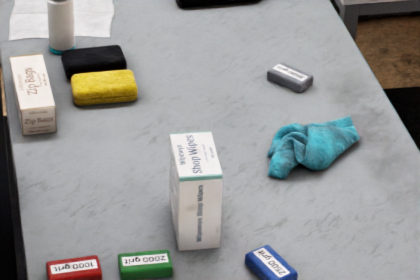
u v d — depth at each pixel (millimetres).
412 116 3945
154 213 2079
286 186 2152
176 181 1958
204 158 1958
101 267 1960
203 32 2598
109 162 2198
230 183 2155
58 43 2489
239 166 2198
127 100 2358
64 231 2033
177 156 1960
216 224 1978
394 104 4002
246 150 2240
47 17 2632
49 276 1907
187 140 1998
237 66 2486
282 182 2162
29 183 2140
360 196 2133
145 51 2526
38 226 2042
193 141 1996
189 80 2436
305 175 2181
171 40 2566
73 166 2185
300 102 2380
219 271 1959
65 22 2463
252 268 1956
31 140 2249
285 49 2547
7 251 2116
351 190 2147
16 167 2178
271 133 2288
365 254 2003
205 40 2570
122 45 2544
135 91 2352
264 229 2051
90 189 2130
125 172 2174
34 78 2324
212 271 1958
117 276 1943
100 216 2068
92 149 2230
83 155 2214
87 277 1913
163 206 2096
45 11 2655
